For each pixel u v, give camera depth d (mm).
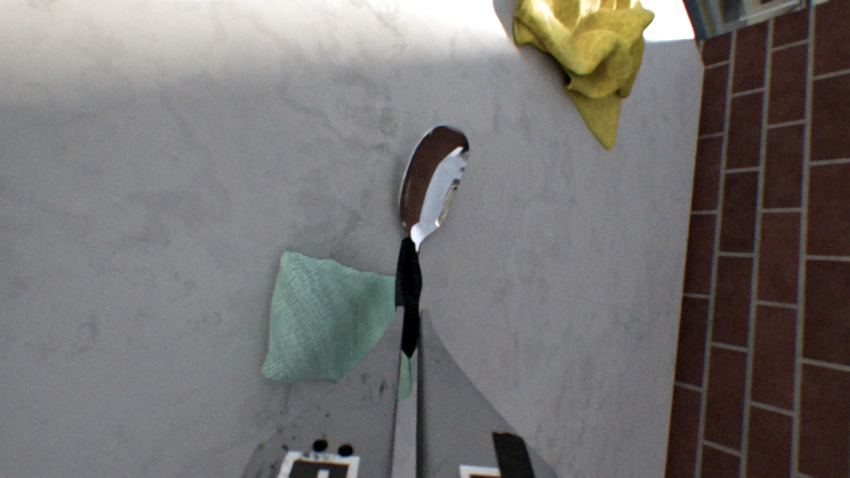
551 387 421
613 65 417
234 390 193
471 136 318
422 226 276
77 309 152
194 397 181
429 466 94
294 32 211
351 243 239
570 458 456
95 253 155
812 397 660
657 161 668
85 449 154
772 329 722
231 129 190
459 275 311
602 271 511
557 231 423
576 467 468
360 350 235
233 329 192
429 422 108
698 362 789
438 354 144
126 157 161
